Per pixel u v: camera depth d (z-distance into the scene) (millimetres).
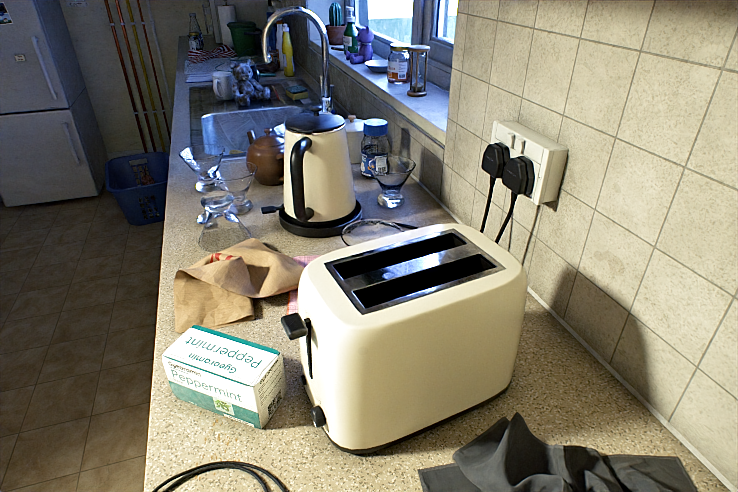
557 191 695
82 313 2175
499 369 575
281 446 558
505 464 497
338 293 499
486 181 885
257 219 1035
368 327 456
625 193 580
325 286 509
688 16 468
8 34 2562
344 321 461
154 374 655
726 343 488
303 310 528
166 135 3675
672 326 548
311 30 2124
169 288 824
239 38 2631
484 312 507
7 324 2114
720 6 438
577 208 665
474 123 890
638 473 513
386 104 1322
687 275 518
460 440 564
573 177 662
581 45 607
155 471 532
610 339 647
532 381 640
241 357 575
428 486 514
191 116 1680
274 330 730
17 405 1733
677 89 492
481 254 560
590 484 491
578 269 684
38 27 2587
